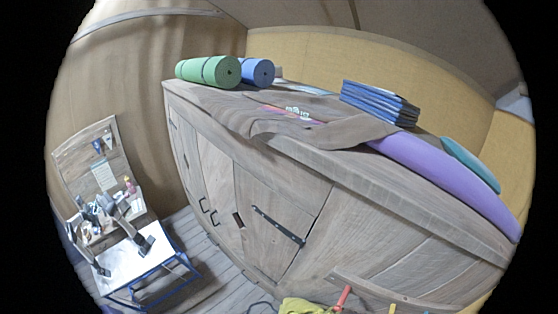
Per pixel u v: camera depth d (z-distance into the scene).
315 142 0.233
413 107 0.497
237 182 0.423
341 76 1.004
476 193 0.116
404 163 0.211
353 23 0.735
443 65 0.519
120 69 0.512
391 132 0.211
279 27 1.112
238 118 0.281
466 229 0.095
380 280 0.228
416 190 0.167
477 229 0.086
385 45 0.726
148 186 1.121
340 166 0.196
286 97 0.465
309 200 0.272
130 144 0.846
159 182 1.225
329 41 0.942
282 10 0.839
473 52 0.226
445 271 0.120
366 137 0.227
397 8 0.400
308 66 1.130
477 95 0.396
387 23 0.565
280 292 0.726
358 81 0.950
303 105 0.373
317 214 0.272
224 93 0.444
